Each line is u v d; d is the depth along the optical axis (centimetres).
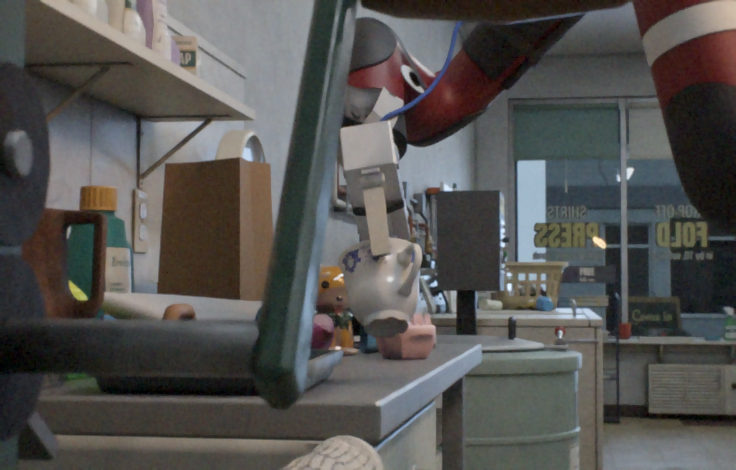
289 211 36.8
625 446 832.9
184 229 183.5
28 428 47.6
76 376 133.7
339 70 40.9
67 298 122.8
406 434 136.5
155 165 232.1
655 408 1013.0
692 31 117.6
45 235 121.5
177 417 109.8
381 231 125.2
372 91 137.8
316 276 37.0
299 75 372.4
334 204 409.2
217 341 34.8
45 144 39.0
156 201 242.5
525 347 327.9
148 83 195.6
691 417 1024.5
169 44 204.5
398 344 174.4
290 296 35.0
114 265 177.6
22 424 37.2
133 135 229.9
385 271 124.8
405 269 125.6
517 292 614.0
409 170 628.7
